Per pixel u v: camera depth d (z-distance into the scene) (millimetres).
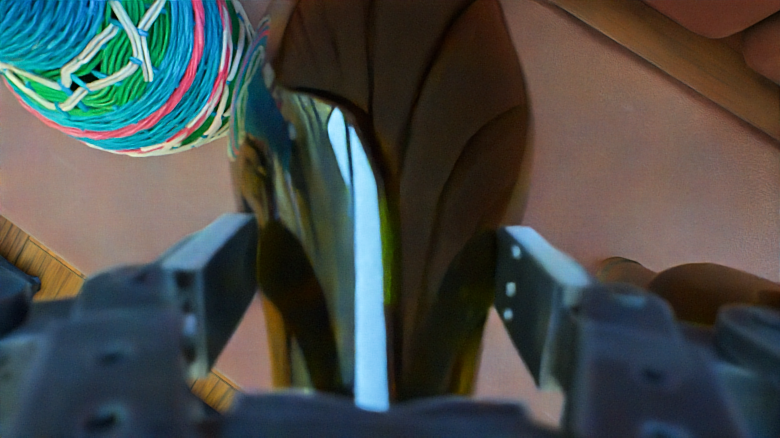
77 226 373
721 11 255
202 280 76
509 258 103
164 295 62
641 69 302
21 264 921
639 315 64
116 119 206
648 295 71
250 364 362
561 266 84
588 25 312
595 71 305
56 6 165
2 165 378
